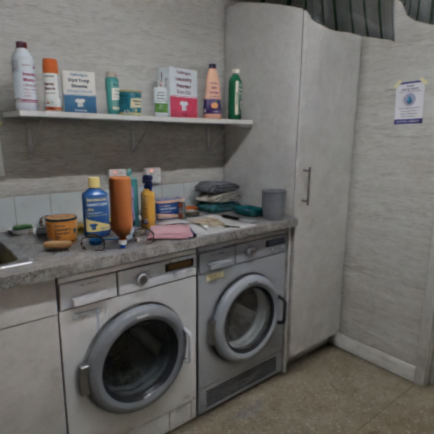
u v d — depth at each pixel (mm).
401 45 2078
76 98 1706
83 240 1661
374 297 2375
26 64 1558
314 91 2054
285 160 2132
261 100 2214
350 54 2191
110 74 1746
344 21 179
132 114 1877
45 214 1890
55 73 1589
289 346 2287
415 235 2143
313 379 2265
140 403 1659
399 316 2270
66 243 1498
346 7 179
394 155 2177
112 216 1496
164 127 2221
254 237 1992
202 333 1876
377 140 2241
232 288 1914
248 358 2042
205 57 2319
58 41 1813
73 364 1491
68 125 1898
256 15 2168
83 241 1646
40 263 1370
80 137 1941
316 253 2299
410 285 2199
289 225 2075
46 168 1867
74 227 1608
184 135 2312
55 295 1396
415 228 2139
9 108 1733
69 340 1466
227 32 2356
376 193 2283
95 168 2011
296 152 2075
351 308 2507
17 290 1314
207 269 1823
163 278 1678
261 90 2205
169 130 2244
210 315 1890
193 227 1894
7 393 1347
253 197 2356
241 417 1961
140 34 2051
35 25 1744
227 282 1926
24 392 1383
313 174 2162
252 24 2198
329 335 2523
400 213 2191
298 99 2020
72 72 1682
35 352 1385
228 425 1907
